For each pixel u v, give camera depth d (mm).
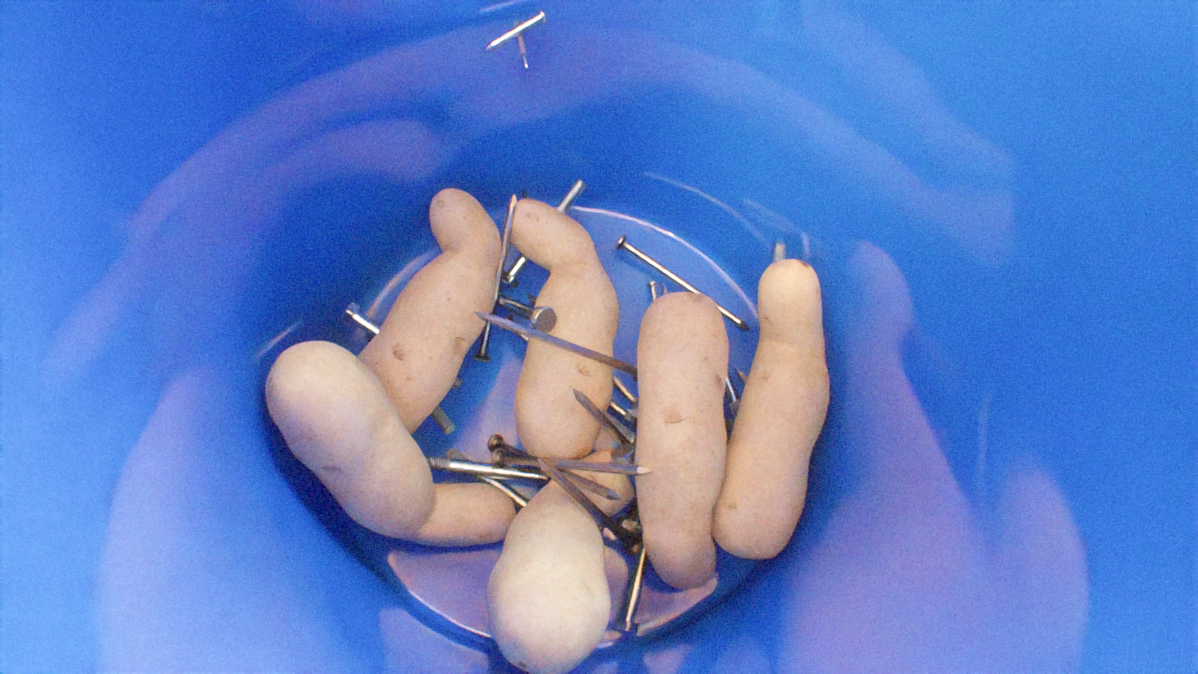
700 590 302
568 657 200
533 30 264
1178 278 130
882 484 227
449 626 287
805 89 250
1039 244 177
